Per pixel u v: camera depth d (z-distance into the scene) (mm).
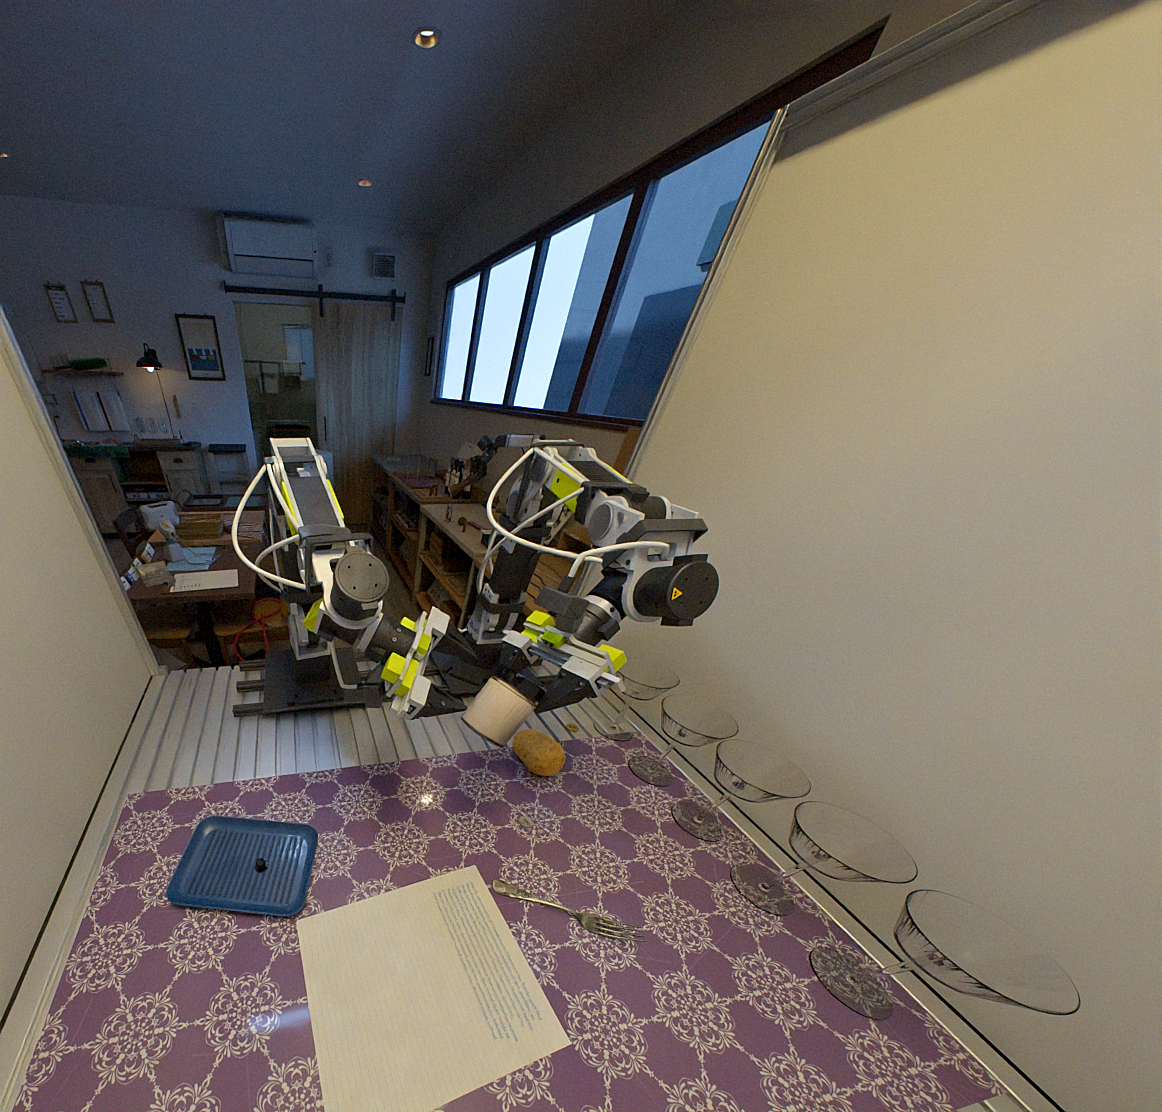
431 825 614
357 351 3833
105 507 4058
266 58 1609
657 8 1351
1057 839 373
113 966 458
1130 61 309
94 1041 406
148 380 3751
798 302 518
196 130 2091
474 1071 394
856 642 496
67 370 3450
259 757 735
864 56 961
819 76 1040
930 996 455
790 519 549
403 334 3842
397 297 3633
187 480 4021
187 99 1860
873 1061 408
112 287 3319
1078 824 362
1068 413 347
